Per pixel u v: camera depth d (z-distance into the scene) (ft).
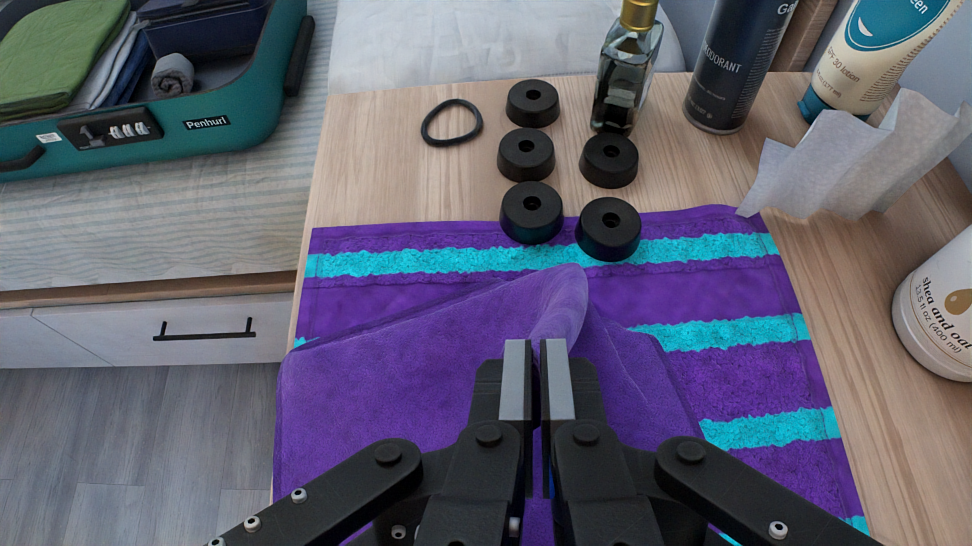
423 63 1.899
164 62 2.237
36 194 2.204
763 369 0.839
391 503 0.293
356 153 1.159
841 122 0.766
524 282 0.871
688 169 1.075
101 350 3.307
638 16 0.907
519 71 1.909
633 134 1.132
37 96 1.996
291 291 2.793
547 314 0.635
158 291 2.748
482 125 1.174
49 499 3.341
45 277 2.592
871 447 0.769
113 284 2.795
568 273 0.793
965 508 0.707
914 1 0.832
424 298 0.952
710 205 0.987
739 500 0.255
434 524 0.241
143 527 3.227
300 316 0.951
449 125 1.181
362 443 0.813
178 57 2.302
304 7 2.494
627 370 0.847
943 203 0.991
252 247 2.402
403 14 1.971
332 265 1.001
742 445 0.781
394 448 0.313
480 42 1.896
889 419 0.788
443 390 0.824
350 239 1.028
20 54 2.154
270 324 2.992
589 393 0.387
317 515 0.271
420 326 0.868
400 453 0.309
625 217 0.951
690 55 2.090
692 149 1.102
